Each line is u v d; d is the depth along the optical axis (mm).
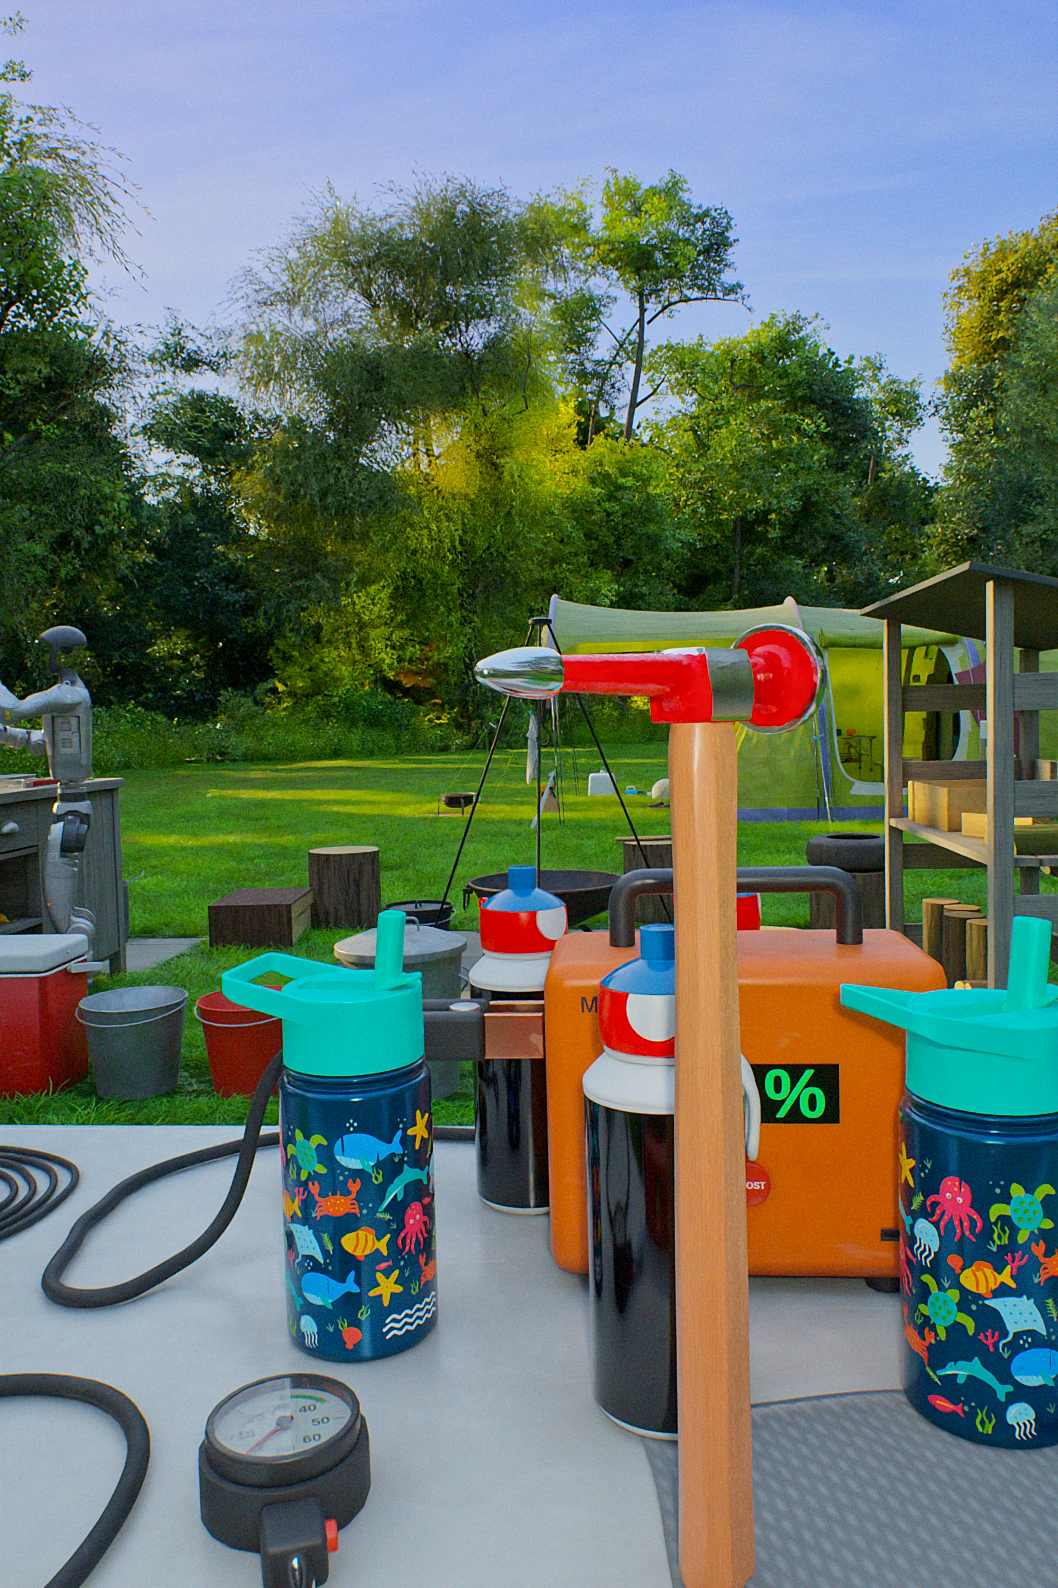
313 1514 409
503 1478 456
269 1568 393
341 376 34179
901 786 3997
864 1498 437
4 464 24544
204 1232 641
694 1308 383
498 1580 402
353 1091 535
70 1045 3261
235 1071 3112
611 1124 473
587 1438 480
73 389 27879
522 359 36246
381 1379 527
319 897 5597
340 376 33416
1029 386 24820
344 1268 535
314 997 543
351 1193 533
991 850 2875
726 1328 383
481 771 20475
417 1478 457
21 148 25928
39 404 28855
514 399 37369
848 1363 530
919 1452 463
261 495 32728
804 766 10075
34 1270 642
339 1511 428
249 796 15322
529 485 34035
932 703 4003
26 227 23890
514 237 36129
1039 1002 484
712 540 48312
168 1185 756
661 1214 465
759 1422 485
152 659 35189
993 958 2879
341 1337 537
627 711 42382
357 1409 449
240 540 34392
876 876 4960
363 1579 404
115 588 32040
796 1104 580
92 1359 550
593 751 30977
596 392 43207
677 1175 387
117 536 29143
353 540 33172
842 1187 581
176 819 11966
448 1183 748
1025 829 2981
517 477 35358
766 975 580
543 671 309
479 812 12355
